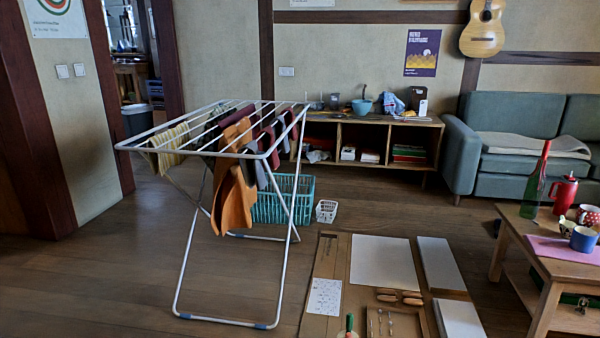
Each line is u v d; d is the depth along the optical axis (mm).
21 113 1919
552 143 2744
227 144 1315
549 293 1331
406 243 2220
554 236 1503
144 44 6084
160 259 2049
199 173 3345
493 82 3116
